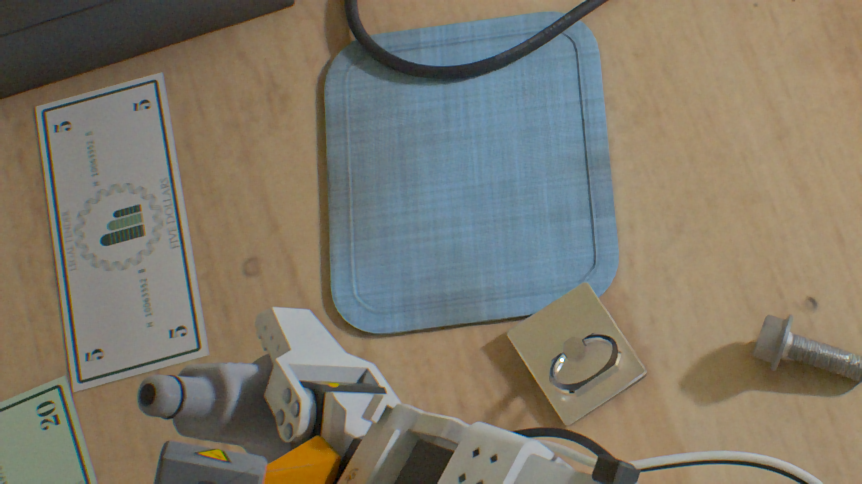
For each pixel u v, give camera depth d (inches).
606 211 36.33
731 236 36.04
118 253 36.97
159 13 37.64
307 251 36.67
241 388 30.23
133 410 35.69
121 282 36.72
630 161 36.84
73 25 37.10
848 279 35.50
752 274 35.70
